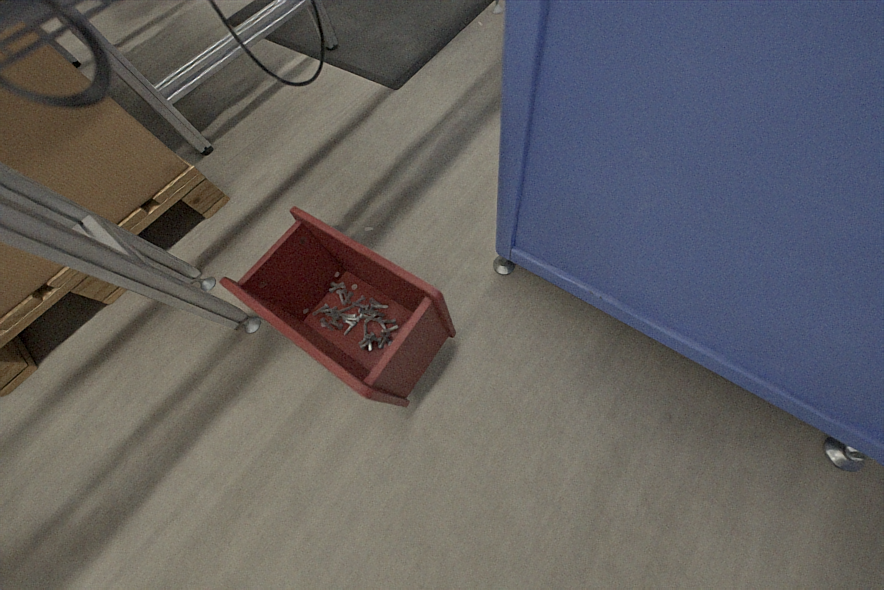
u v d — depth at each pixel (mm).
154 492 691
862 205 268
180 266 800
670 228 405
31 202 546
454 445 658
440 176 971
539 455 632
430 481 636
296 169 1063
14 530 694
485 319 763
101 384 817
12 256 723
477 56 1200
